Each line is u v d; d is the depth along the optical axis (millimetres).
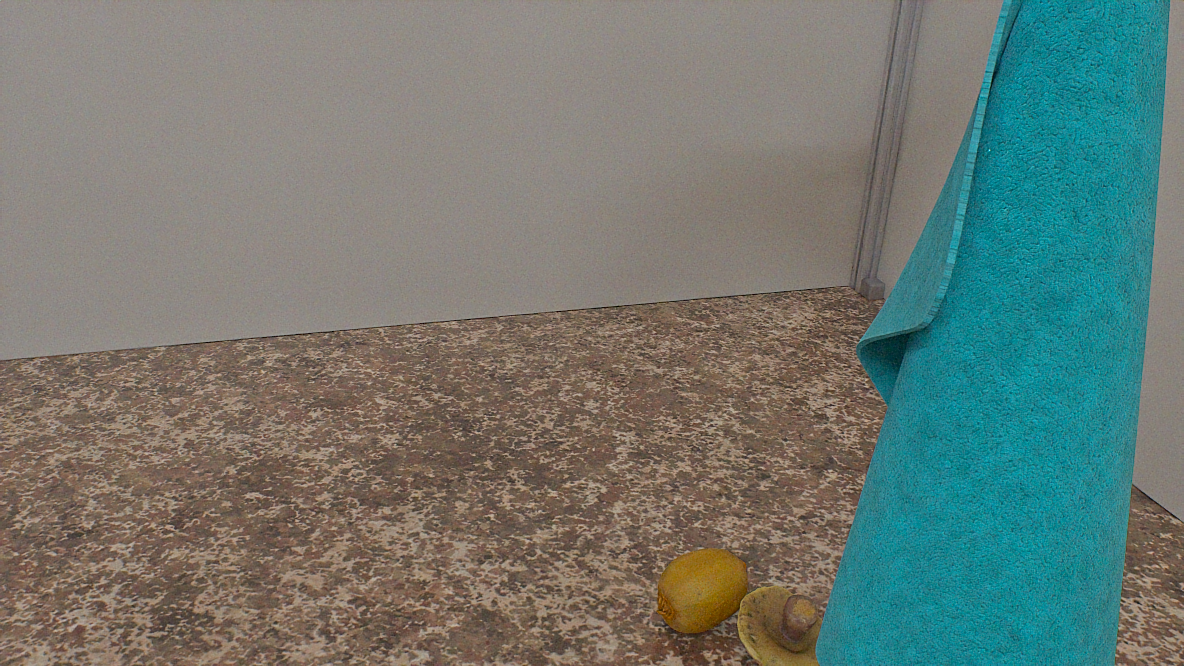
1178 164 682
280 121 833
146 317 871
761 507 703
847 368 900
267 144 838
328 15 809
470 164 896
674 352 915
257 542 646
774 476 739
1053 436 330
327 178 865
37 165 794
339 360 876
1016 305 327
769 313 1001
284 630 576
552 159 916
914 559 360
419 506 688
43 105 777
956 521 348
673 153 948
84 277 841
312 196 868
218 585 608
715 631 589
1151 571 655
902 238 1003
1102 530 339
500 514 684
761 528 681
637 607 605
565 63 881
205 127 818
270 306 899
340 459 736
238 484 703
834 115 980
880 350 415
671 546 659
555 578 626
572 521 680
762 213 1004
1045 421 329
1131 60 302
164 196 832
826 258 1050
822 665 402
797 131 976
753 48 926
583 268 973
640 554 651
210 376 841
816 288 1063
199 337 892
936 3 917
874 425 811
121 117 797
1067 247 317
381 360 879
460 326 947
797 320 989
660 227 978
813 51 945
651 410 819
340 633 575
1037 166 316
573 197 938
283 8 797
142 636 567
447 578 622
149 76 790
